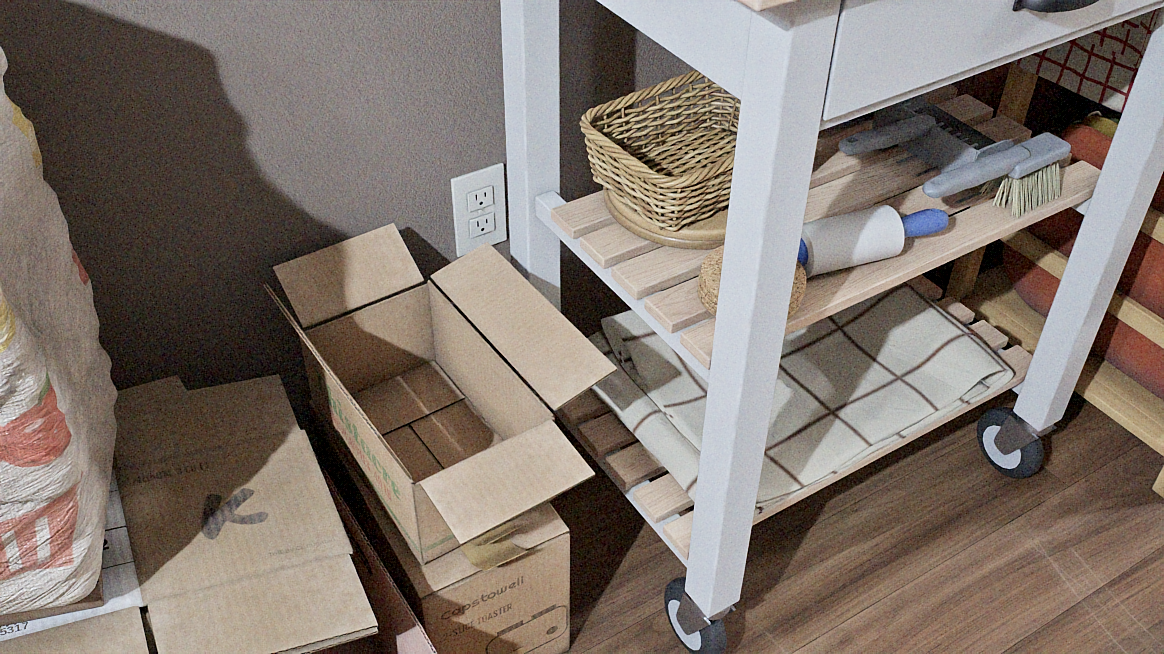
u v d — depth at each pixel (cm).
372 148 124.7
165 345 124.6
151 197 113.6
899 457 155.4
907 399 135.5
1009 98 148.8
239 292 126.0
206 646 92.5
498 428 126.0
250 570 99.6
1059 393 138.8
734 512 110.9
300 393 139.5
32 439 77.5
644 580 139.6
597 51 134.2
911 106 133.8
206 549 100.8
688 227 113.1
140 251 116.4
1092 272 126.7
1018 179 117.0
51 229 87.3
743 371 97.4
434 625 114.9
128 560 98.9
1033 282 162.3
